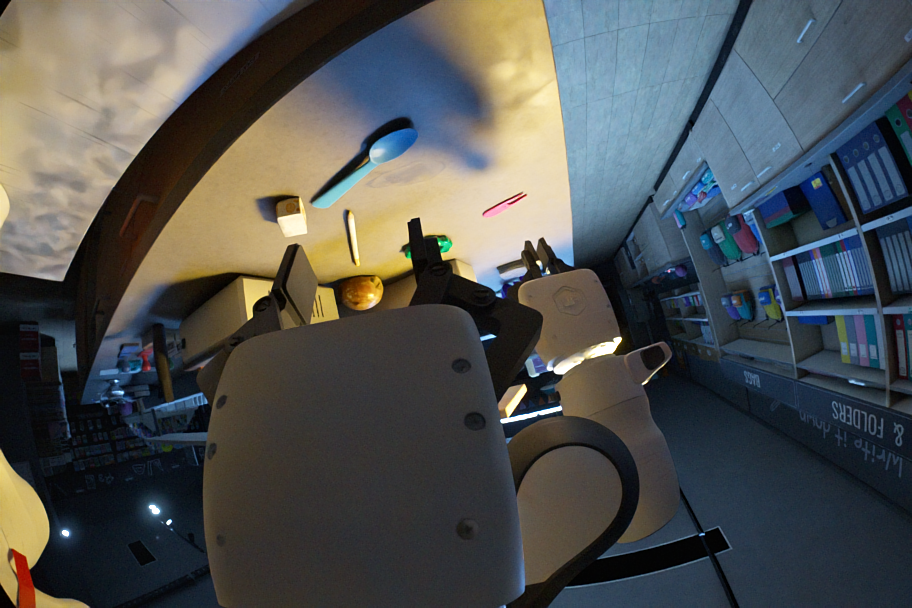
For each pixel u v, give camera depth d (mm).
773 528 1117
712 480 2034
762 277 2004
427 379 86
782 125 854
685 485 2177
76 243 196
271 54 217
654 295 5864
